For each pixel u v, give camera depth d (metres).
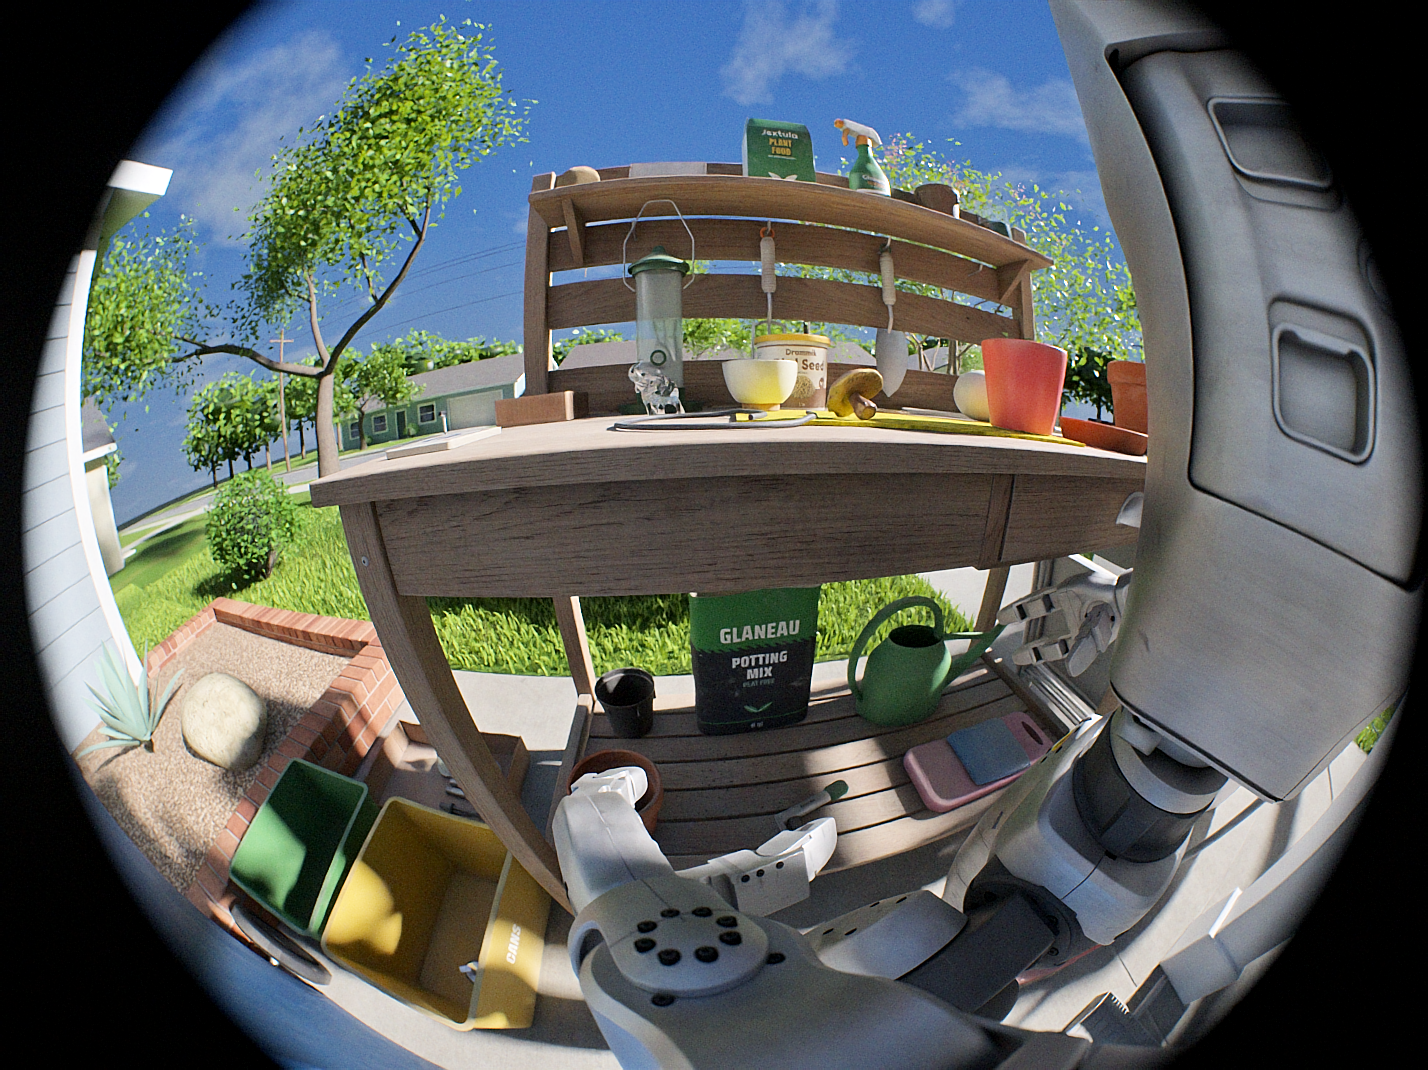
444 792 0.737
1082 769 0.116
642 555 0.270
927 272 0.675
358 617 1.476
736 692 0.753
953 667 0.810
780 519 0.272
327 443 4.096
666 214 0.593
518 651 1.379
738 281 0.660
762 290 0.669
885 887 0.561
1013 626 1.466
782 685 0.768
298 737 0.534
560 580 0.270
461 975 0.264
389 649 0.268
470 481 0.216
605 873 0.093
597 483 0.252
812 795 0.629
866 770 0.672
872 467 0.240
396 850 0.393
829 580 0.291
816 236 0.640
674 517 0.264
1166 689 0.058
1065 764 0.130
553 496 0.251
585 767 0.563
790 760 0.720
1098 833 0.079
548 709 1.141
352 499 0.207
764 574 0.284
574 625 0.824
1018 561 0.339
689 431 0.275
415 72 1.261
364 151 1.531
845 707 0.859
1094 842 0.077
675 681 1.315
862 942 0.107
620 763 0.596
